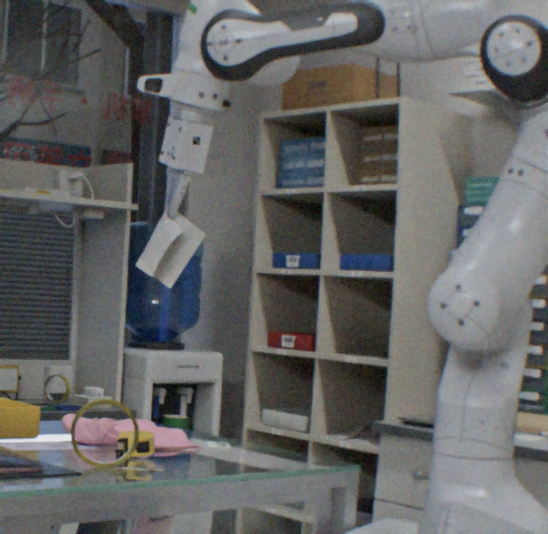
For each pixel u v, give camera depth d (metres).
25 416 1.655
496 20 1.229
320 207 3.546
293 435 3.263
